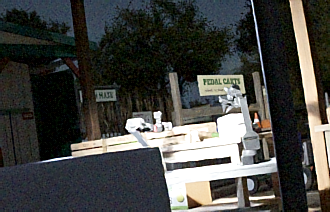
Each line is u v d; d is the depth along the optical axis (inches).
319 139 156.62
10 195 81.71
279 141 50.72
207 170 131.97
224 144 151.23
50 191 82.12
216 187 316.30
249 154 133.51
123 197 82.74
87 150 190.48
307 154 240.84
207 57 1052.08
